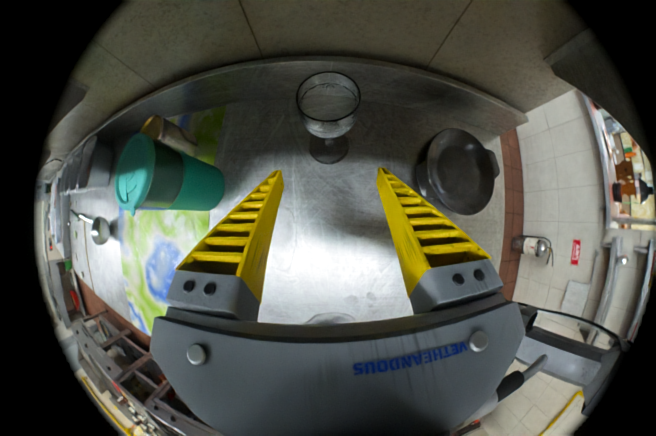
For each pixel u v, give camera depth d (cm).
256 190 9.3
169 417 39.7
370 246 31.7
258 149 30.3
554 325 70.6
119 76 9.8
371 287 31.8
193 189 21.2
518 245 116.5
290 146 30.7
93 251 25.9
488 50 14.3
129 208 11.8
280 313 30.9
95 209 26.0
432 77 21.9
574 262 66.6
